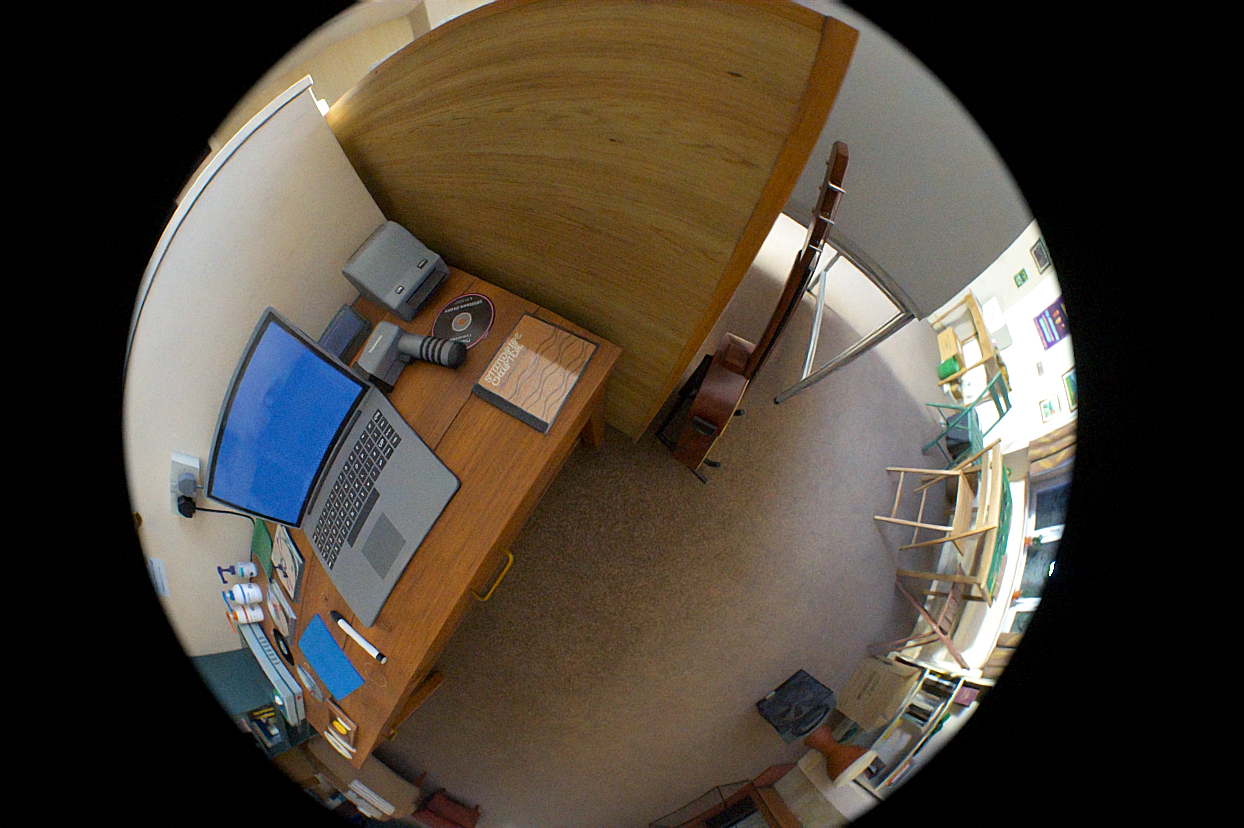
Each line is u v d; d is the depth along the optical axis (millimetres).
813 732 535
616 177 186
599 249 287
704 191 159
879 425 1084
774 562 939
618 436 1096
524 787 522
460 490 328
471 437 347
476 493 328
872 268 377
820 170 288
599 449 1083
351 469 319
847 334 1239
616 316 398
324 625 244
